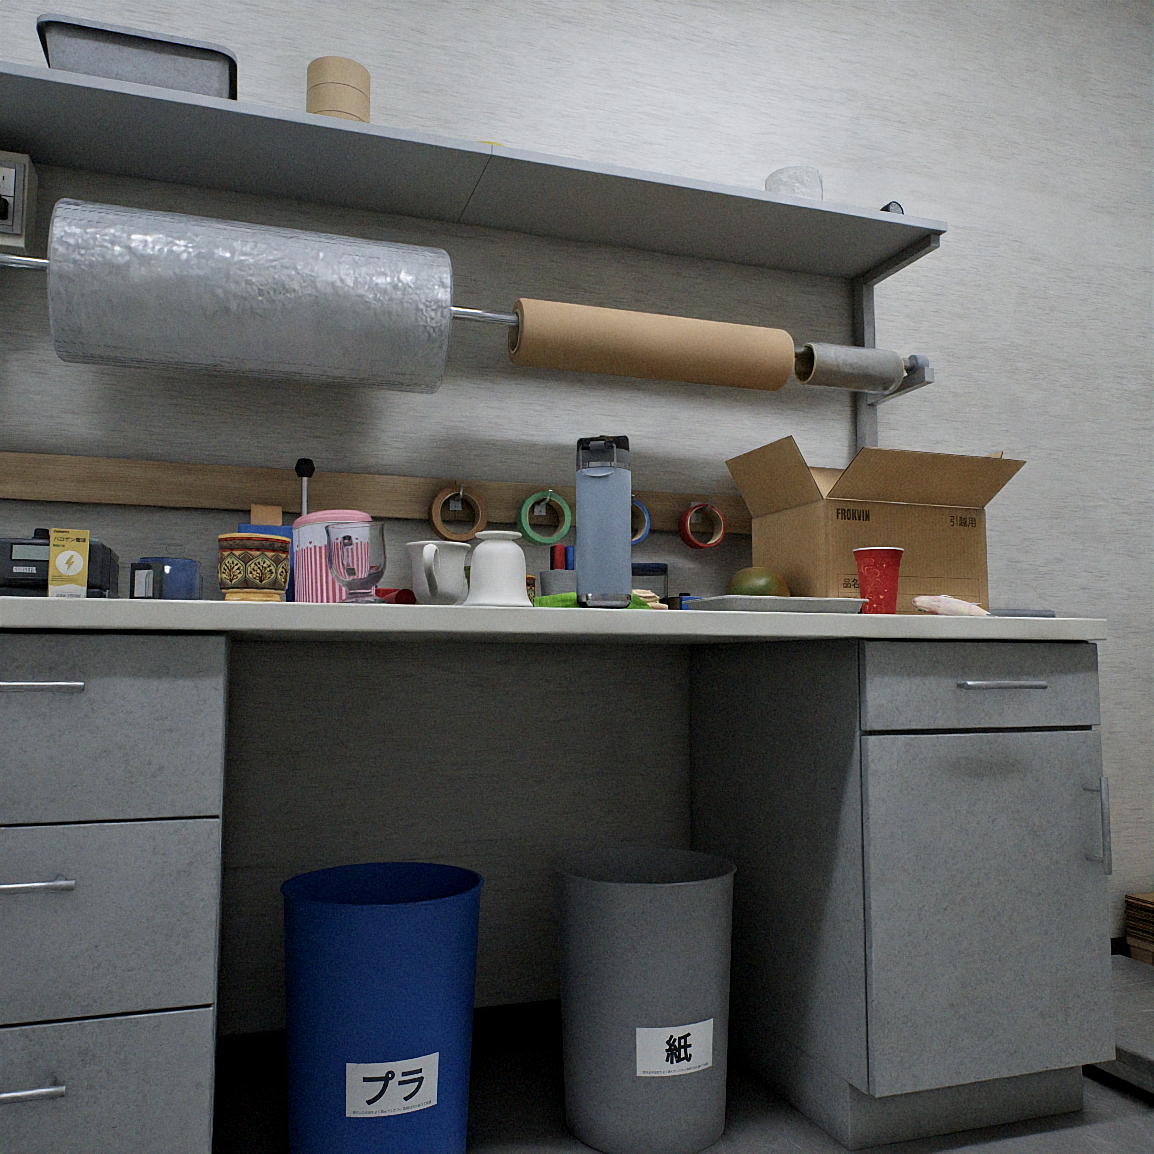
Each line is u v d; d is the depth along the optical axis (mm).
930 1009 1479
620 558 1418
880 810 1481
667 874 1758
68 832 1138
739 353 1886
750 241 2079
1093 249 2543
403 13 2008
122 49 1594
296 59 1931
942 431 2344
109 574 1549
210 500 1787
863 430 2233
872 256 2155
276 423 1860
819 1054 1575
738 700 1866
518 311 1784
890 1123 1521
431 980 1379
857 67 2356
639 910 1486
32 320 1743
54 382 1746
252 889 1777
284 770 1812
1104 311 2537
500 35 2071
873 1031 1449
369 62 1977
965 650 1554
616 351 1814
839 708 1553
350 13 1973
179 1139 1148
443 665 1921
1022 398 2429
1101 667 2435
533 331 1758
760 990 1756
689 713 2077
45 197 1767
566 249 2078
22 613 1125
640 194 1871
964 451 2359
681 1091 1481
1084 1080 1751
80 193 1786
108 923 1143
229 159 1745
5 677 1131
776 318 2226
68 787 1142
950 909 1505
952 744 1532
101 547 1465
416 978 1367
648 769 2037
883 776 1488
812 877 1610
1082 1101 1637
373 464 1911
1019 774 1567
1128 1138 1538
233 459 1830
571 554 1869
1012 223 2465
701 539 2120
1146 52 2663
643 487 2087
